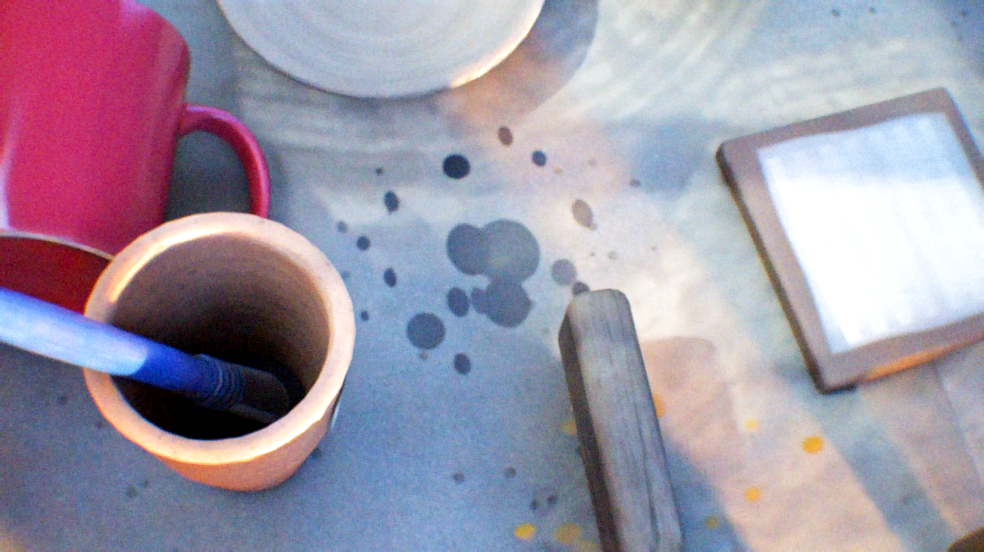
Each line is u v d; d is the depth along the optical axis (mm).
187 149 497
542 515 450
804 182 499
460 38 504
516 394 467
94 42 423
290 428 347
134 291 374
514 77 523
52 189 398
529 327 479
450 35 507
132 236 414
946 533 458
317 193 493
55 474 440
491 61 491
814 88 533
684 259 495
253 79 512
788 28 545
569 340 434
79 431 448
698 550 449
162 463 446
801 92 531
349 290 479
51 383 454
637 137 515
